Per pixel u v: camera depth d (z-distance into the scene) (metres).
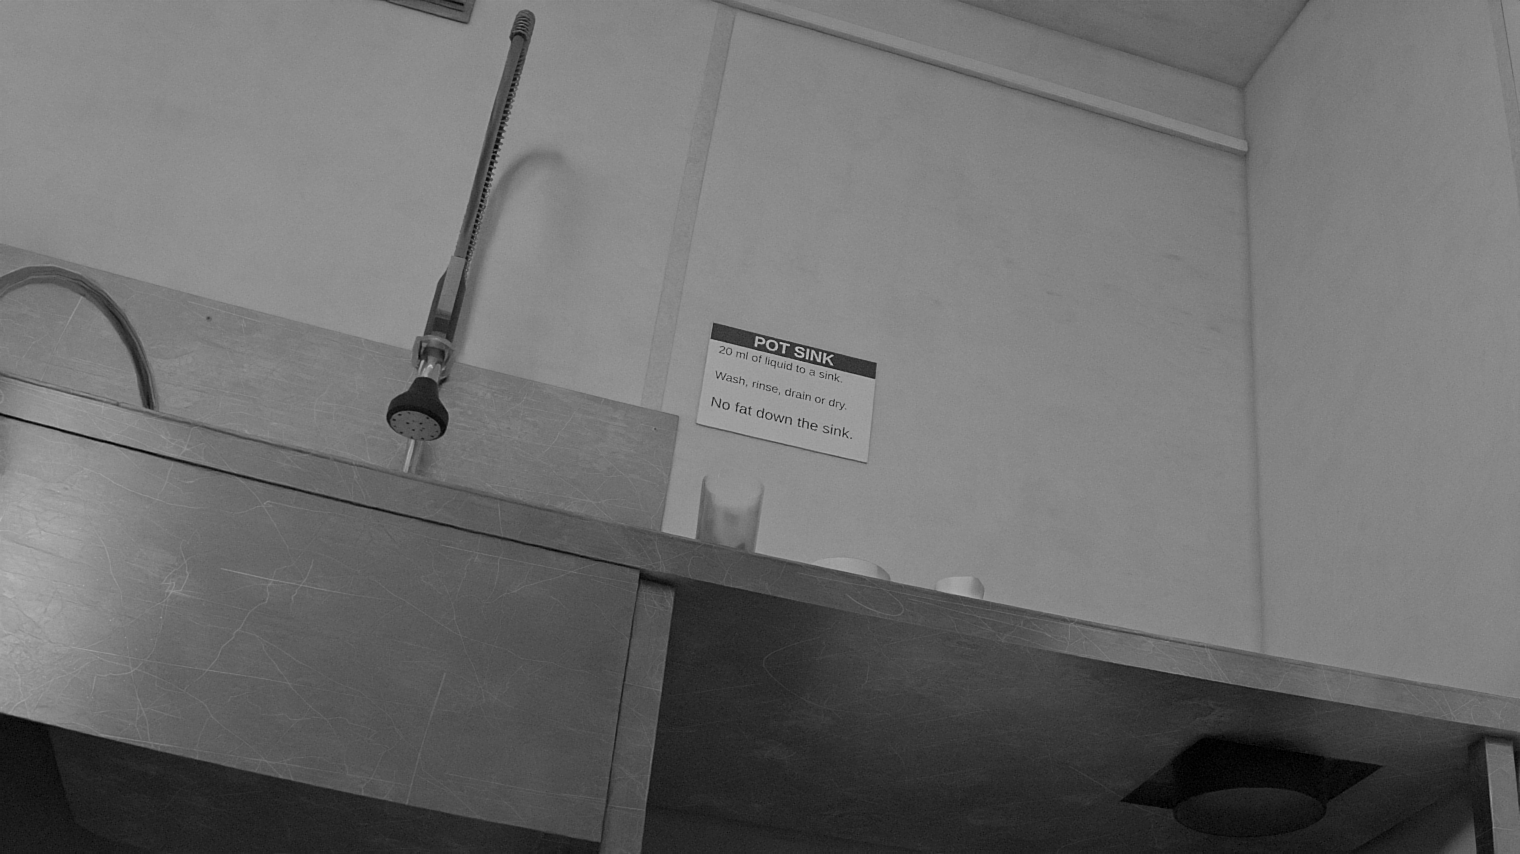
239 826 1.654
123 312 2.055
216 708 1.408
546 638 1.580
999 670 1.839
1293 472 2.774
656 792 2.144
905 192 2.896
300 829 1.651
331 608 1.503
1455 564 2.282
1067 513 2.697
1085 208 3.044
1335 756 2.044
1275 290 3.009
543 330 2.476
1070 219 3.016
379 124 2.531
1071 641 1.817
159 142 2.350
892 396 2.676
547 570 1.617
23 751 1.856
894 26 3.081
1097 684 1.869
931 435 2.668
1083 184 3.071
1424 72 2.712
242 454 1.534
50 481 1.439
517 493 2.324
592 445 2.412
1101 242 3.018
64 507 1.434
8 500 1.412
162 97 2.388
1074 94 3.153
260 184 2.391
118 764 1.529
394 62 2.599
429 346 2.084
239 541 1.495
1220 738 1.993
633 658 1.625
